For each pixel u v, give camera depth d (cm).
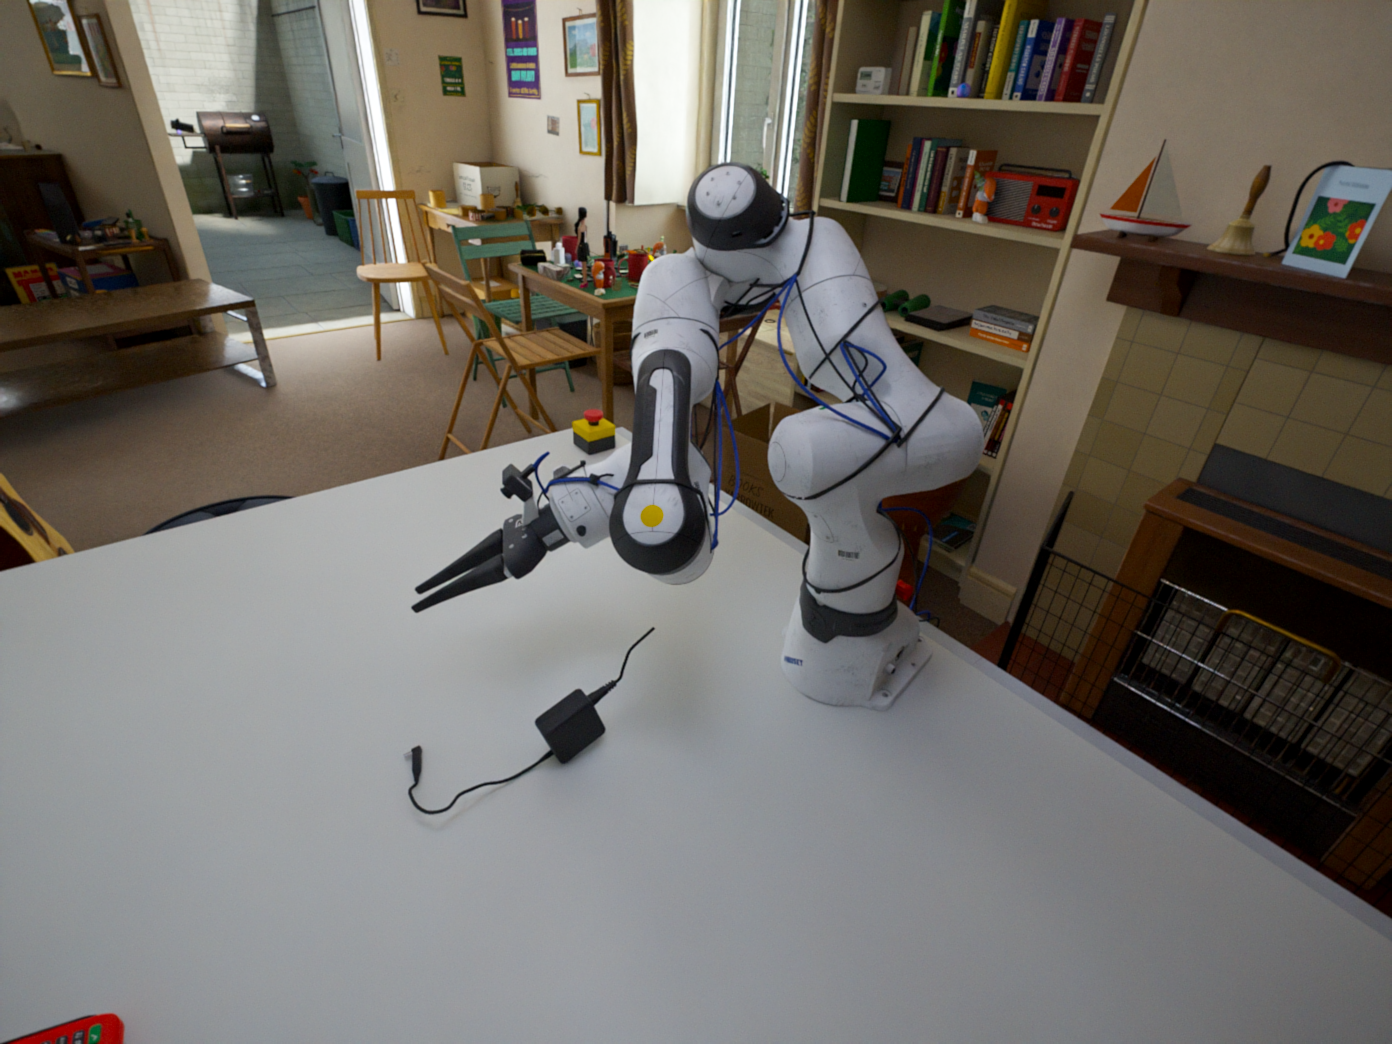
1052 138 195.5
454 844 70.3
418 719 83.9
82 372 316.2
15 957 59.3
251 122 732.8
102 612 97.8
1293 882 70.6
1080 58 171.3
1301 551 136.2
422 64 406.8
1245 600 142.6
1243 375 147.6
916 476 74.5
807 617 86.8
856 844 72.3
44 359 372.5
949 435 74.3
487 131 445.4
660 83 342.2
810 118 245.1
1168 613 160.7
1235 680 154.5
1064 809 77.0
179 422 312.4
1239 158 139.1
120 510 247.8
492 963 60.8
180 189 361.4
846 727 85.9
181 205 364.1
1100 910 67.3
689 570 75.8
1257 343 144.2
